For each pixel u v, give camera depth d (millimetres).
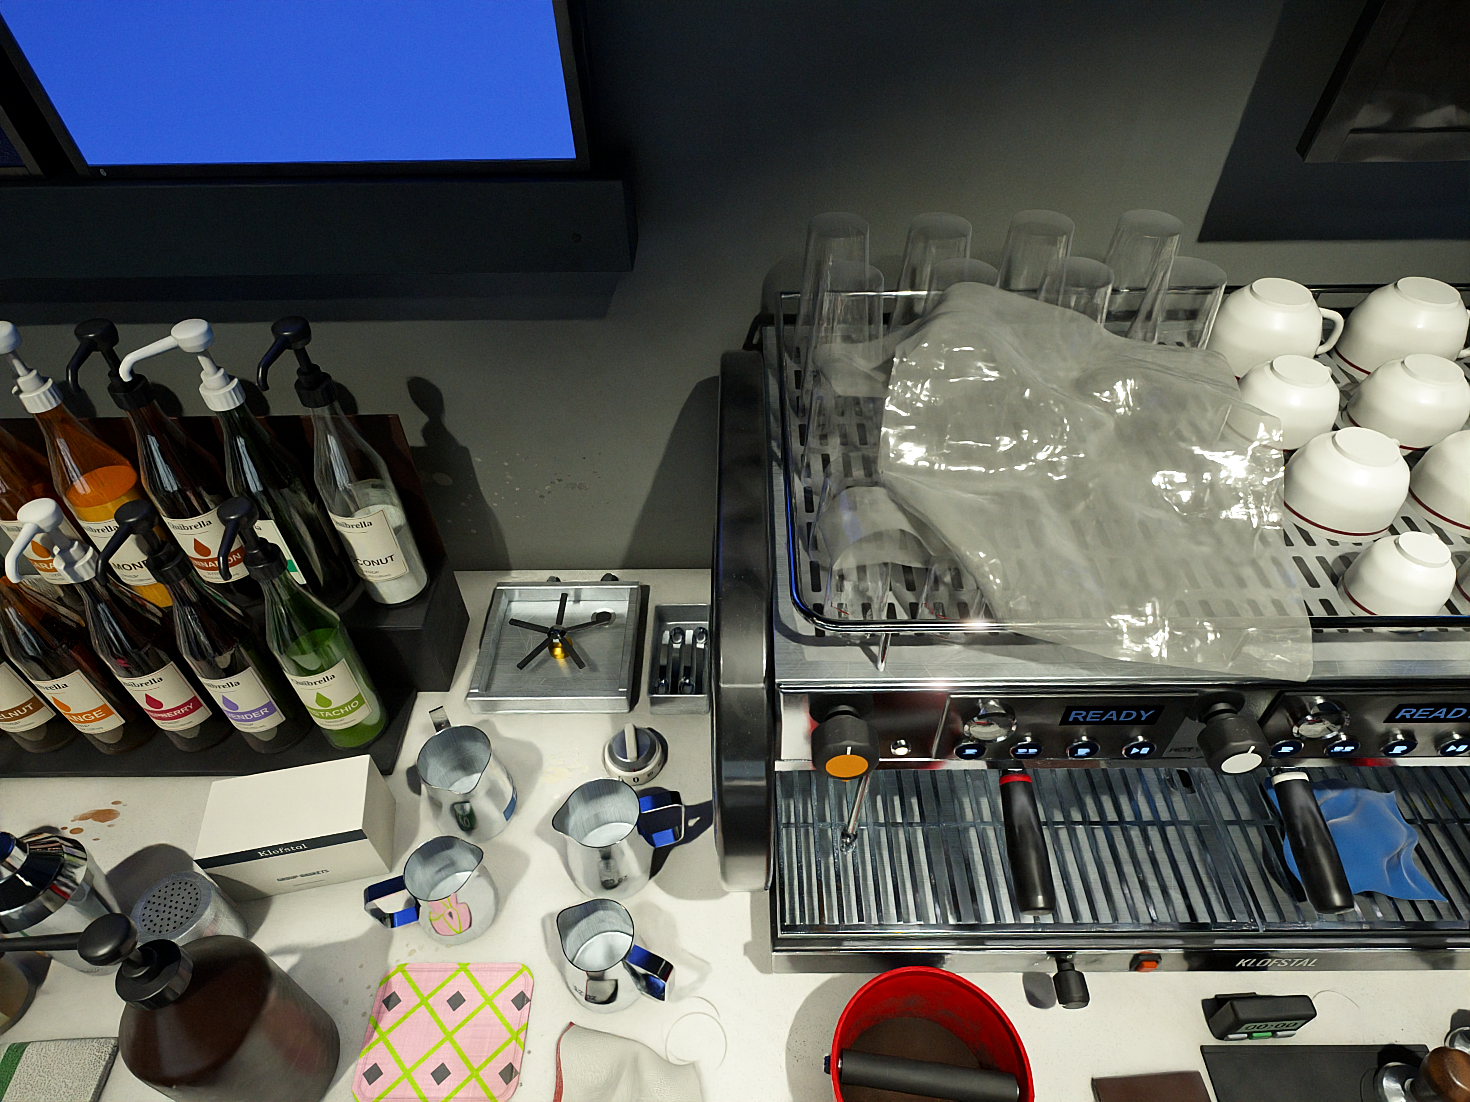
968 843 892
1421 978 862
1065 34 784
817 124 839
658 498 1177
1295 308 815
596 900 833
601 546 1241
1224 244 924
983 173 871
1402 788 892
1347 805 864
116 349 1014
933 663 624
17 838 769
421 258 829
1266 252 930
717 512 722
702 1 766
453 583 1139
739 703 644
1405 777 938
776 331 850
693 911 918
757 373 859
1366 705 623
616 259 829
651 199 890
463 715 1095
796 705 630
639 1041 832
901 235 917
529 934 903
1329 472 688
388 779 1033
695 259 936
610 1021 844
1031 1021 839
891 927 801
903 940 793
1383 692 615
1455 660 620
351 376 1040
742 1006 852
